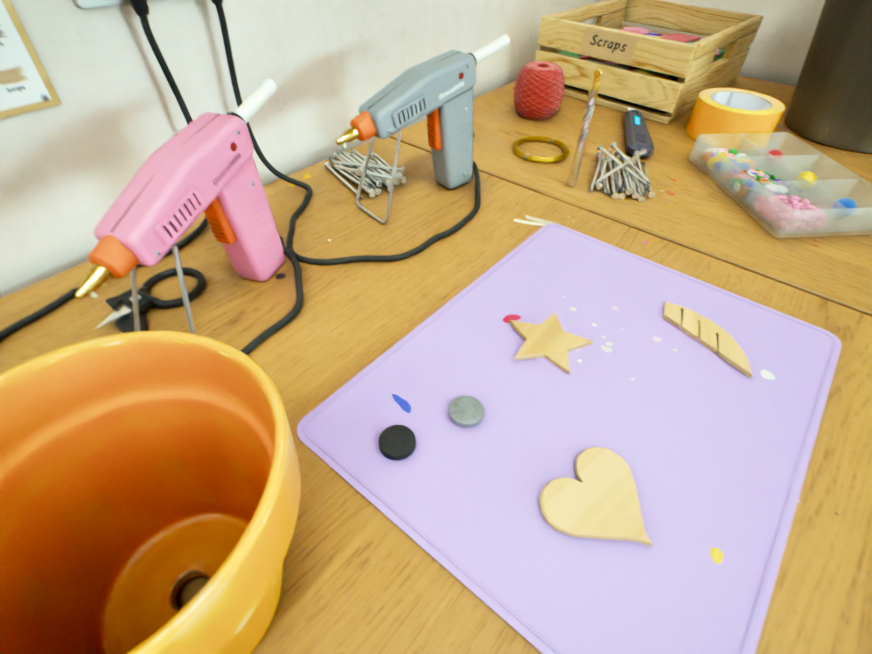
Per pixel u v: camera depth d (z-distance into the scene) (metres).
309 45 0.561
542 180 0.601
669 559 0.267
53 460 0.214
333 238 0.499
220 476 0.258
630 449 0.318
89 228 0.468
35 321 0.402
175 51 0.456
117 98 0.437
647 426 0.332
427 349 0.382
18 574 0.200
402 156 0.647
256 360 0.373
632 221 0.533
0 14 0.352
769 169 0.634
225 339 0.390
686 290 0.442
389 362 0.371
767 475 0.306
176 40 0.452
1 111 0.377
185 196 0.320
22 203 0.418
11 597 0.194
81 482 0.226
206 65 0.483
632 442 0.322
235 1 0.477
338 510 0.287
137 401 0.227
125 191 0.312
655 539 0.275
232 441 0.237
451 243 0.496
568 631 0.241
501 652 0.236
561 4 0.937
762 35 0.897
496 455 0.313
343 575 0.260
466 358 0.376
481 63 0.827
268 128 0.569
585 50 0.775
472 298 0.429
